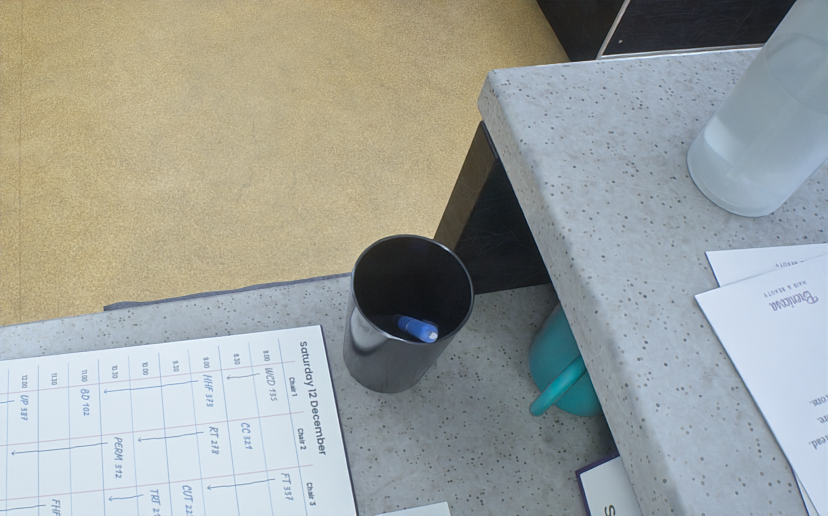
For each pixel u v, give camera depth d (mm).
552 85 387
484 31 1933
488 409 503
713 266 328
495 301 546
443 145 1729
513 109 378
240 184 1670
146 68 1859
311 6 1978
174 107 1790
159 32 1927
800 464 278
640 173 357
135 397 495
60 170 1693
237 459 473
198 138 1739
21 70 1861
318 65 1862
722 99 384
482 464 483
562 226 341
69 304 1516
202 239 1596
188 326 536
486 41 1913
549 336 478
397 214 1628
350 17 1956
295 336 517
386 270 486
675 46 1750
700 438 287
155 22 1947
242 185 1669
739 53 403
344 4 1983
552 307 543
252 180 1676
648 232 338
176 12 1967
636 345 309
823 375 298
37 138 1743
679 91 386
